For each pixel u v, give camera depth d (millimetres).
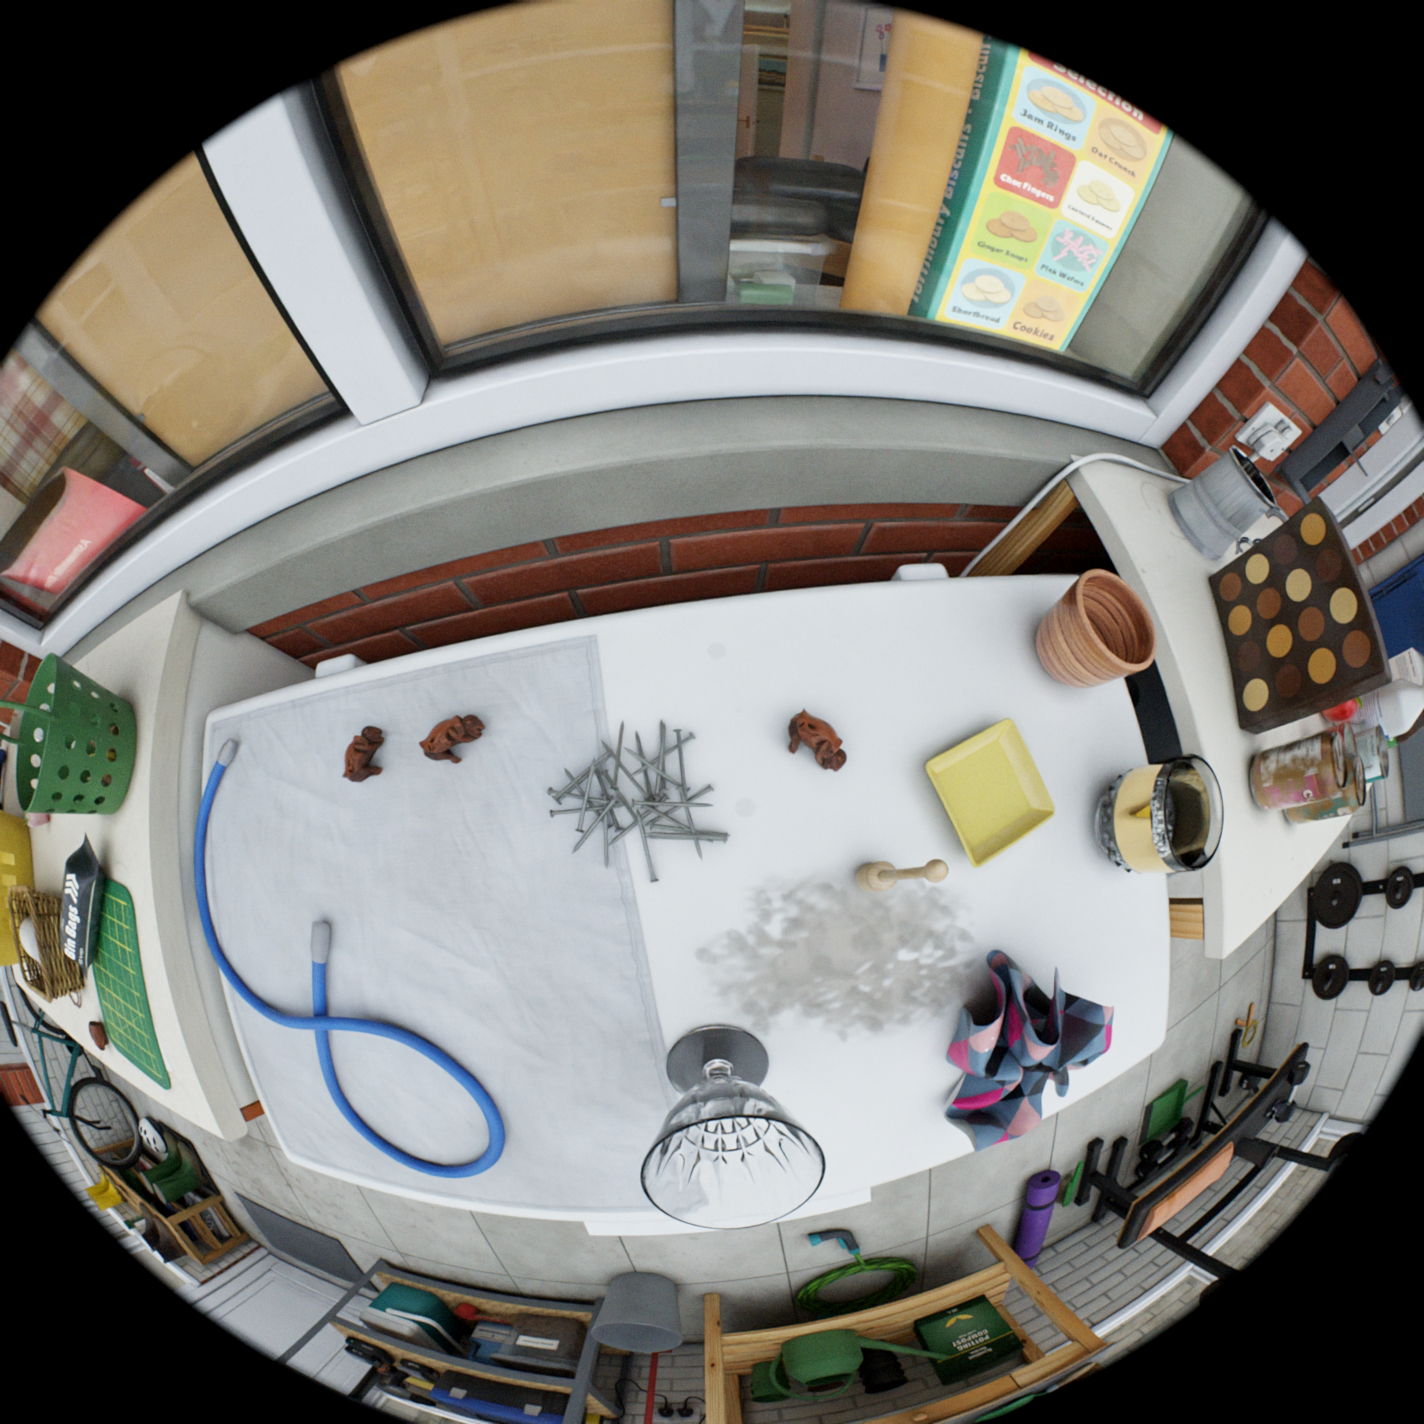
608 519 421
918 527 520
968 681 352
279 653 509
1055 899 308
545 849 322
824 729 315
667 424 360
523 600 570
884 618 365
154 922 237
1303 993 674
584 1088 277
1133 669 265
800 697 349
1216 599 321
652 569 550
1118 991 282
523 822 327
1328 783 171
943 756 317
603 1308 597
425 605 521
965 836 317
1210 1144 455
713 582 601
